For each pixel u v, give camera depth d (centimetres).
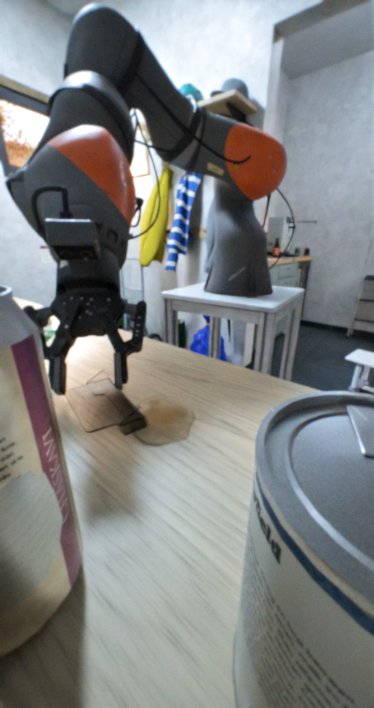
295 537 5.5
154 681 11.2
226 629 12.6
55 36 228.8
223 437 24.5
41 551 11.0
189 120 64.5
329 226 327.2
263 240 84.8
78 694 10.9
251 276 85.9
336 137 300.2
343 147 298.9
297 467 7.5
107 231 33.8
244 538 16.2
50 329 52.6
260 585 7.4
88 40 51.2
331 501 6.5
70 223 25.6
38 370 9.9
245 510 17.9
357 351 217.2
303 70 294.9
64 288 32.2
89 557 15.2
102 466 21.1
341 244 325.2
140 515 17.4
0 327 8.4
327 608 5.3
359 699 5.3
